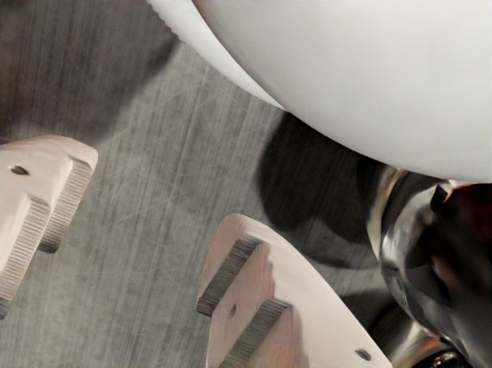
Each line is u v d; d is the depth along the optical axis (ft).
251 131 0.552
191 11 0.172
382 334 0.634
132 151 0.561
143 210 0.591
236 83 0.196
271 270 0.201
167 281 0.633
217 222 0.599
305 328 0.181
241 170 0.571
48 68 0.522
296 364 0.168
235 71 0.185
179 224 0.599
